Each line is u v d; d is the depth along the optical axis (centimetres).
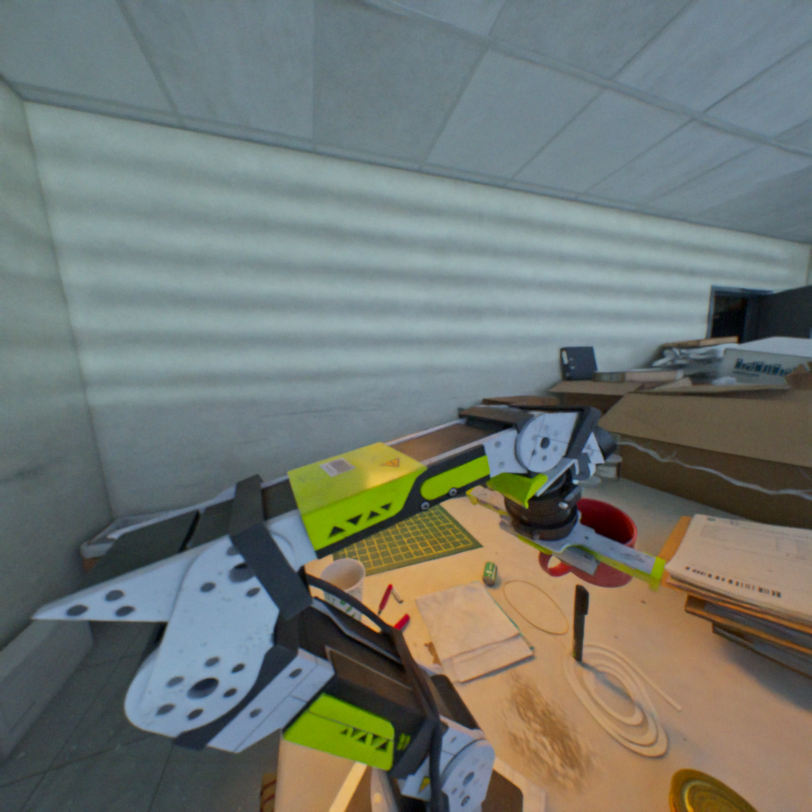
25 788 69.8
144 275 132.4
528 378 205.4
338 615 20.9
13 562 94.0
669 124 136.9
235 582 12.2
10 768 73.6
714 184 184.9
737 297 284.5
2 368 96.4
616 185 182.2
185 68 104.5
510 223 185.3
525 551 64.8
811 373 103.0
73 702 88.3
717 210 217.1
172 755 74.9
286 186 145.0
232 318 145.2
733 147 153.4
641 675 38.0
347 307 161.5
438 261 174.1
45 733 80.7
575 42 100.8
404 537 71.7
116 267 129.1
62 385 119.2
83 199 122.9
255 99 117.1
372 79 110.8
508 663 39.9
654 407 95.8
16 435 98.9
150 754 75.3
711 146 152.1
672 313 241.6
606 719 33.4
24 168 111.6
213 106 119.4
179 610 11.4
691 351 210.5
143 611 11.2
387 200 160.6
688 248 237.4
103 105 117.3
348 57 102.8
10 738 76.5
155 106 118.5
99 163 123.0
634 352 234.0
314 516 13.4
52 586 106.5
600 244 209.4
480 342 189.9
